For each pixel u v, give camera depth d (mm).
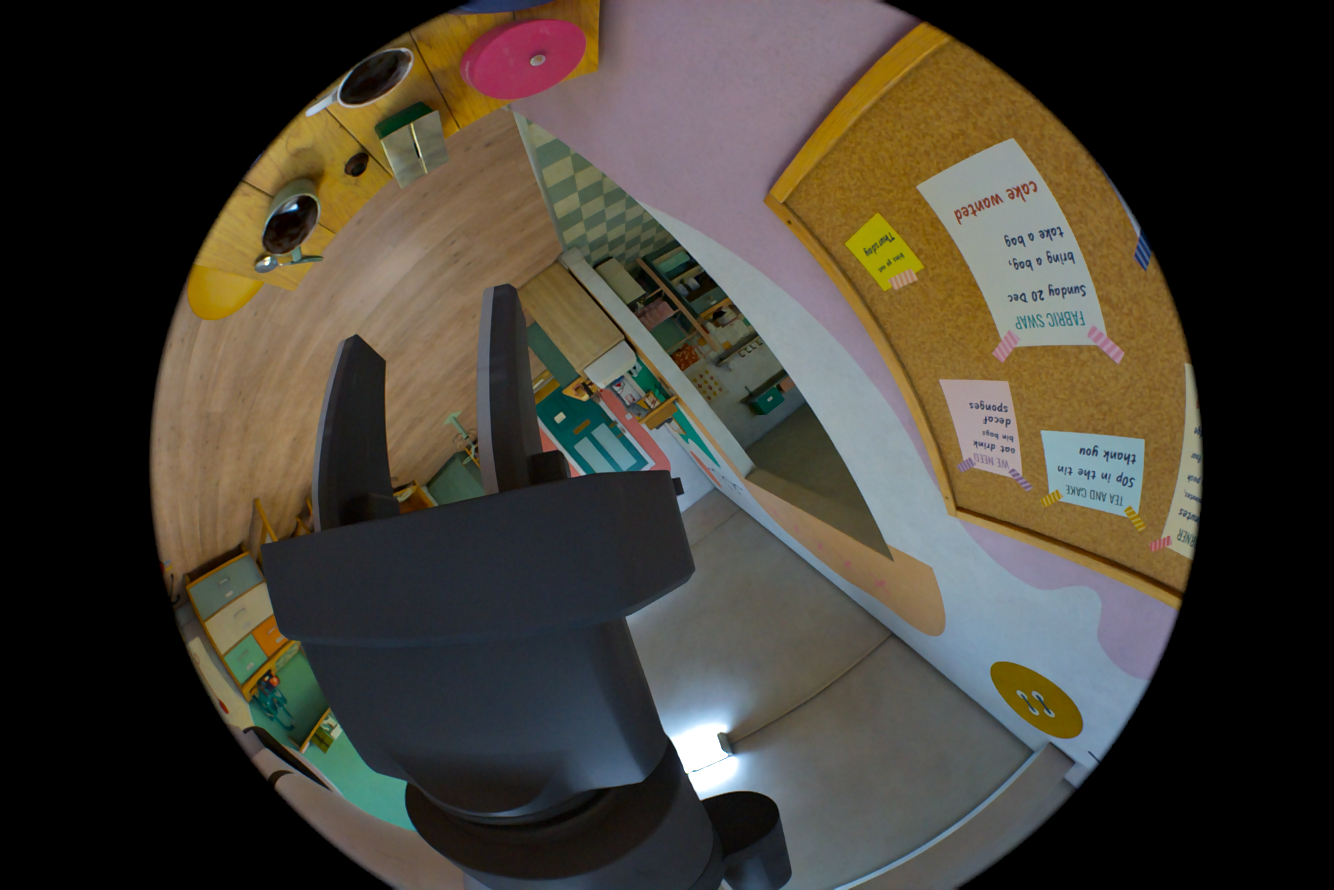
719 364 3475
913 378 353
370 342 1107
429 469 3672
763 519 2927
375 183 167
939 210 150
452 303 1462
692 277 3021
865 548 1005
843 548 1254
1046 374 154
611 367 2126
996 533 349
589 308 1993
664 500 62
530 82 142
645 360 2194
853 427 607
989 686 523
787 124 189
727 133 255
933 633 822
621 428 4863
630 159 442
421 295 1179
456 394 2604
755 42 83
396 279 930
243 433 490
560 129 456
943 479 405
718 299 2899
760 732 1306
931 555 600
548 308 1950
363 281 757
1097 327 69
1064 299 91
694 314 2968
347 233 481
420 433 2592
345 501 50
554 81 159
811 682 1428
